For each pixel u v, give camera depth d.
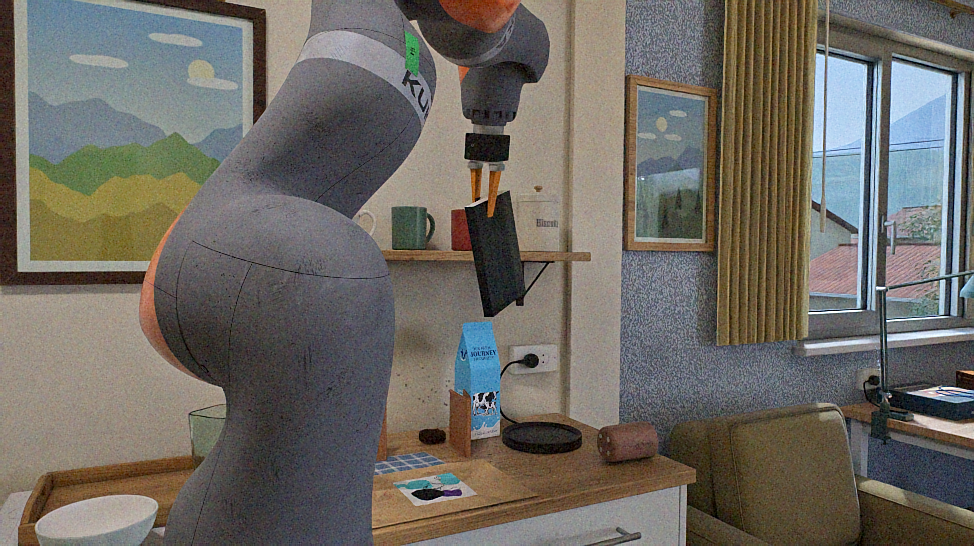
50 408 1.197
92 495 1.122
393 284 1.502
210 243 0.473
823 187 2.054
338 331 0.463
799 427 1.770
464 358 1.457
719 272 1.938
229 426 0.472
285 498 0.469
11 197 1.145
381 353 0.500
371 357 0.488
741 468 1.666
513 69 1.048
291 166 0.561
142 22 1.240
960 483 2.685
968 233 2.769
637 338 1.848
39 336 1.185
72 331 1.209
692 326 1.947
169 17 1.261
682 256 1.920
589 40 1.712
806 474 1.748
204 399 1.320
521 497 1.096
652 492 1.235
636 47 1.812
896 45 2.509
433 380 1.557
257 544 0.468
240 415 0.462
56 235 1.186
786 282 2.045
